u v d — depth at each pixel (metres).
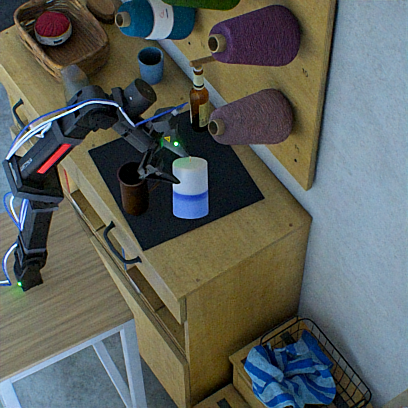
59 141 2.119
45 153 2.142
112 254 3.009
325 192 2.476
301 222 2.601
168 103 2.818
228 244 2.568
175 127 2.210
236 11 2.340
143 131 2.149
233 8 2.345
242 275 2.621
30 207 2.278
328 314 2.838
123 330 2.521
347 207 2.412
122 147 2.732
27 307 2.500
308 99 2.247
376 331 2.612
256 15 2.078
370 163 2.210
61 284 2.535
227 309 2.718
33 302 2.508
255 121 2.275
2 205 3.666
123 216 2.617
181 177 2.184
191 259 2.545
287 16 2.100
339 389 2.812
